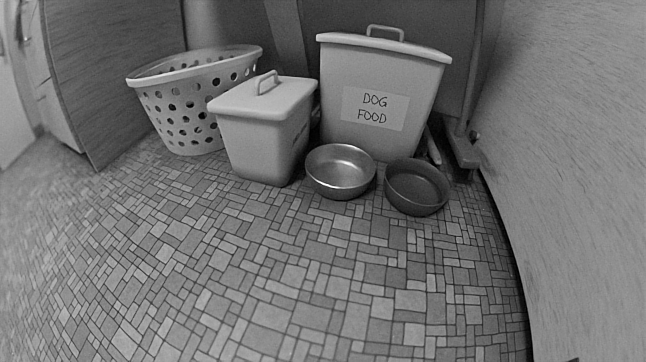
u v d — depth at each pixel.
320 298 0.307
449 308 0.285
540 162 0.293
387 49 0.403
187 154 0.569
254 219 0.423
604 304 0.073
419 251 0.381
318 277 0.336
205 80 0.437
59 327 0.116
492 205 0.483
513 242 0.332
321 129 0.591
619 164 0.103
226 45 0.705
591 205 0.152
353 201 0.481
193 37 0.728
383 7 0.541
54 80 0.244
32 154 0.499
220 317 0.261
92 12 0.277
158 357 0.181
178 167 0.531
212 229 0.391
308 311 0.289
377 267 0.355
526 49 0.326
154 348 0.190
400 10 0.533
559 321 0.140
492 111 0.505
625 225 0.079
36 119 0.592
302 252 0.373
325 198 0.483
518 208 0.343
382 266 0.357
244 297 0.295
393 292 0.317
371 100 0.497
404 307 0.294
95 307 0.195
